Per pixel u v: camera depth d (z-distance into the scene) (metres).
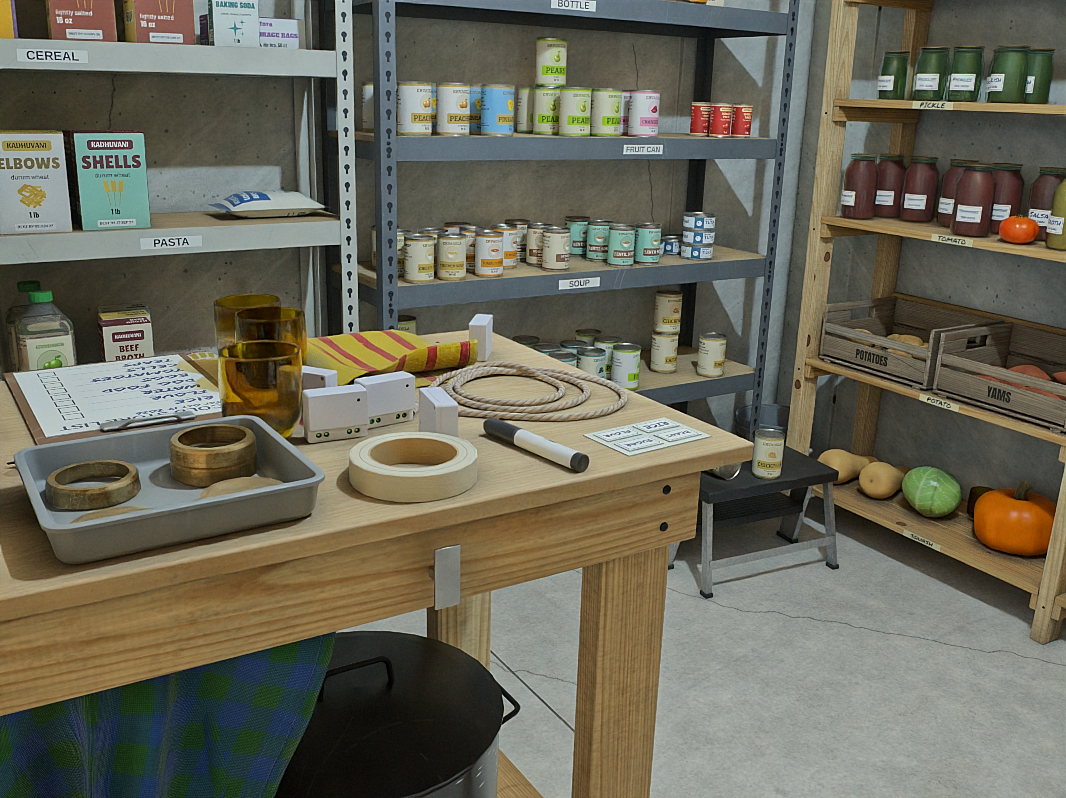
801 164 3.175
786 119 2.617
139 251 1.925
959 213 2.327
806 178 3.165
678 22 2.358
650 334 3.042
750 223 3.136
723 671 2.137
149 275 2.223
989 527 2.425
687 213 2.666
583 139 2.307
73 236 1.854
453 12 2.420
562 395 1.106
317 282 2.401
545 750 1.860
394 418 1.002
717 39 2.875
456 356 1.169
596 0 2.226
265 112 2.260
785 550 2.546
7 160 1.787
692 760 1.841
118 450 0.846
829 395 3.205
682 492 0.985
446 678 1.185
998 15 2.527
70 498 0.764
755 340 3.287
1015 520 2.378
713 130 2.569
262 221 2.078
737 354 3.261
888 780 1.795
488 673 1.223
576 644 2.230
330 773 1.015
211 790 0.867
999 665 2.180
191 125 2.183
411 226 2.528
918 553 2.730
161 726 0.781
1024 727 1.957
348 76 2.045
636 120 2.396
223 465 0.819
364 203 2.445
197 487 0.821
